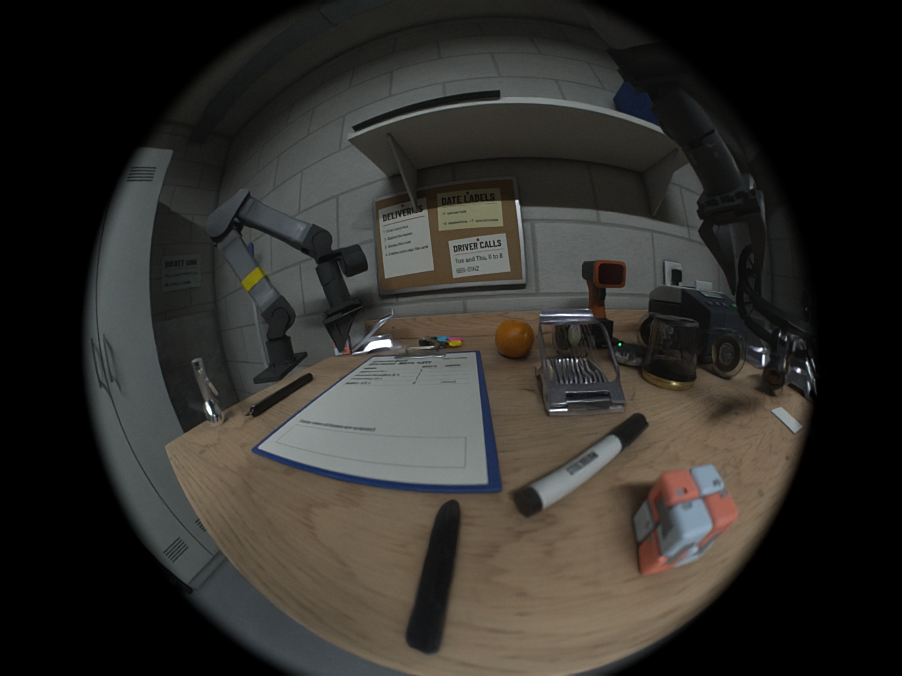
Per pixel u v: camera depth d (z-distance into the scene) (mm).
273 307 350
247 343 823
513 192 462
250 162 580
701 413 115
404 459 143
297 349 739
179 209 407
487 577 60
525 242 507
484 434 168
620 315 479
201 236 644
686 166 282
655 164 286
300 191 579
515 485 116
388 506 105
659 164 271
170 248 433
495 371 314
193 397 649
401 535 85
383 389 268
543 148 385
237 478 98
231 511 67
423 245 540
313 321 689
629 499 79
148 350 248
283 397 252
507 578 57
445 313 593
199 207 556
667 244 403
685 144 57
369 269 603
